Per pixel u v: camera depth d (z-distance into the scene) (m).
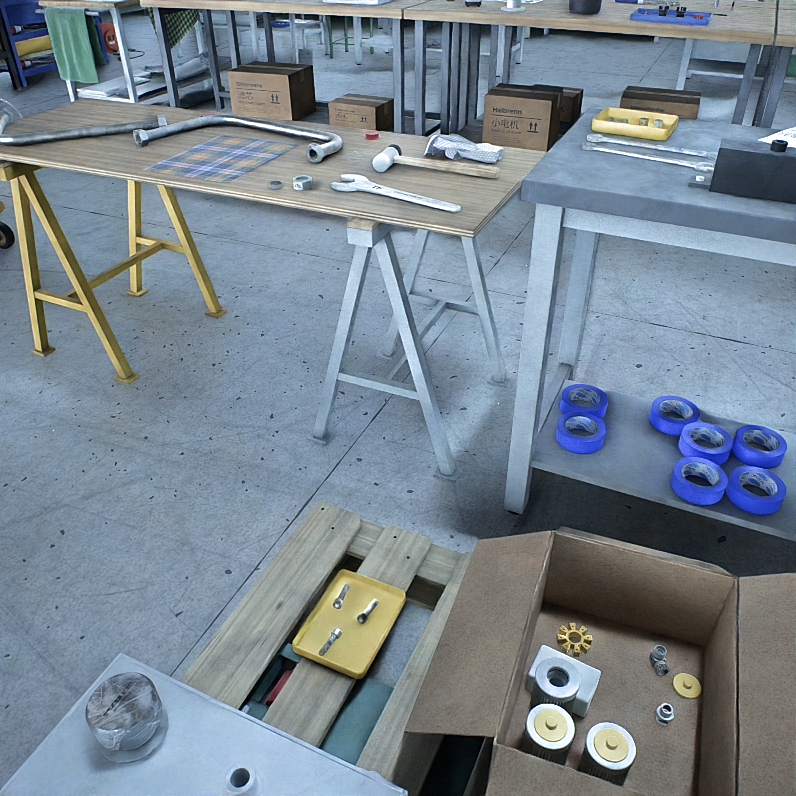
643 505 1.749
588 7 2.822
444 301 2.090
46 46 7.088
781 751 0.891
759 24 2.661
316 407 2.093
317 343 2.384
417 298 2.126
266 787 0.769
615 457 1.629
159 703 0.806
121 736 0.760
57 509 1.757
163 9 3.603
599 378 2.200
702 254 2.929
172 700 0.854
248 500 1.779
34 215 3.371
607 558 1.244
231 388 2.177
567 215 1.260
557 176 1.235
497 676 1.031
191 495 1.795
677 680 1.217
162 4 3.487
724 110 4.832
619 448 1.654
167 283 2.760
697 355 2.301
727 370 2.229
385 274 1.560
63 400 2.135
